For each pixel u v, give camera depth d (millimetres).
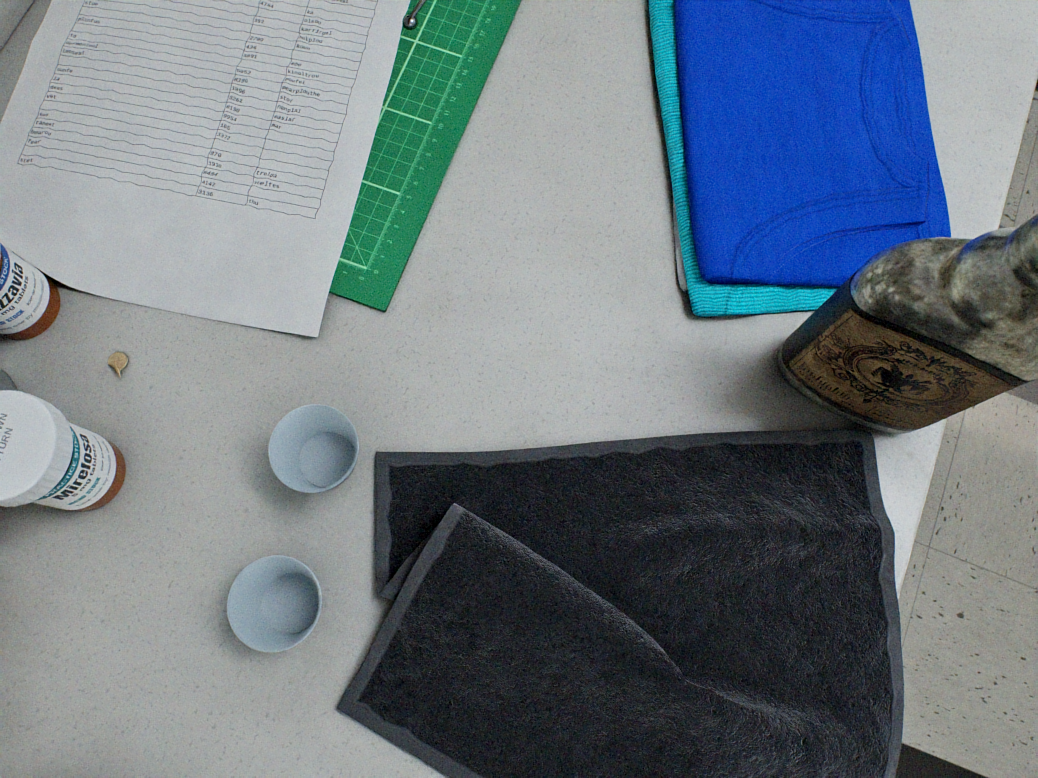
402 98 497
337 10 511
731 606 424
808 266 462
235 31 505
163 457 441
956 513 1349
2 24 494
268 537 432
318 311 457
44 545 428
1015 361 324
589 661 397
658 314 468
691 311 469
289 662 416
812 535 423
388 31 506
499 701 409
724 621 422
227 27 506
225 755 405
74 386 450
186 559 428
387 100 496
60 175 478
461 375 457
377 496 434
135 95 493
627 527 428
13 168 481
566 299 469
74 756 403
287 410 449
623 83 506
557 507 435
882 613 424
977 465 1370
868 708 413
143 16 507
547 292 470
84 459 393
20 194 476
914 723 1265
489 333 463
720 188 466
